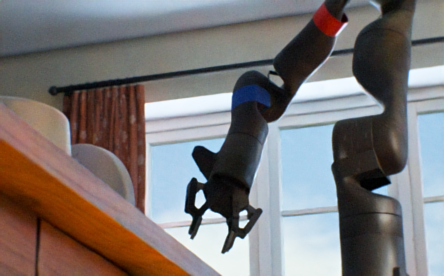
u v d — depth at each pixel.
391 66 1.814
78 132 4.712
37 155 1.073
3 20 4.680
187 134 4.868
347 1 2.039
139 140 4.630
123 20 4.698
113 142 4.641
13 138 1.029
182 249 1.458
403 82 1.812
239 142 2.059
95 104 4.718
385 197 1.680
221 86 4.669
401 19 1.920
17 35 4.812
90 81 4.845
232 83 4.660
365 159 1.697
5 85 4.955
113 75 4.824
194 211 1.986
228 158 2.039
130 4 4.567
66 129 1.598
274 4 4.588
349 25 4.598
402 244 1.676
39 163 1.076
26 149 1.052
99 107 4.710
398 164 1.703
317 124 4.743
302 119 4.746
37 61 4.949
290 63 2.104
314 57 2.092
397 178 4.538
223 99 4.709
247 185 2.028
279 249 4.596
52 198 1.166
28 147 1.057
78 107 4.744
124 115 4.673
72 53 4.913
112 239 1.312
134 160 4.599
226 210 2.006
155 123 4.908
